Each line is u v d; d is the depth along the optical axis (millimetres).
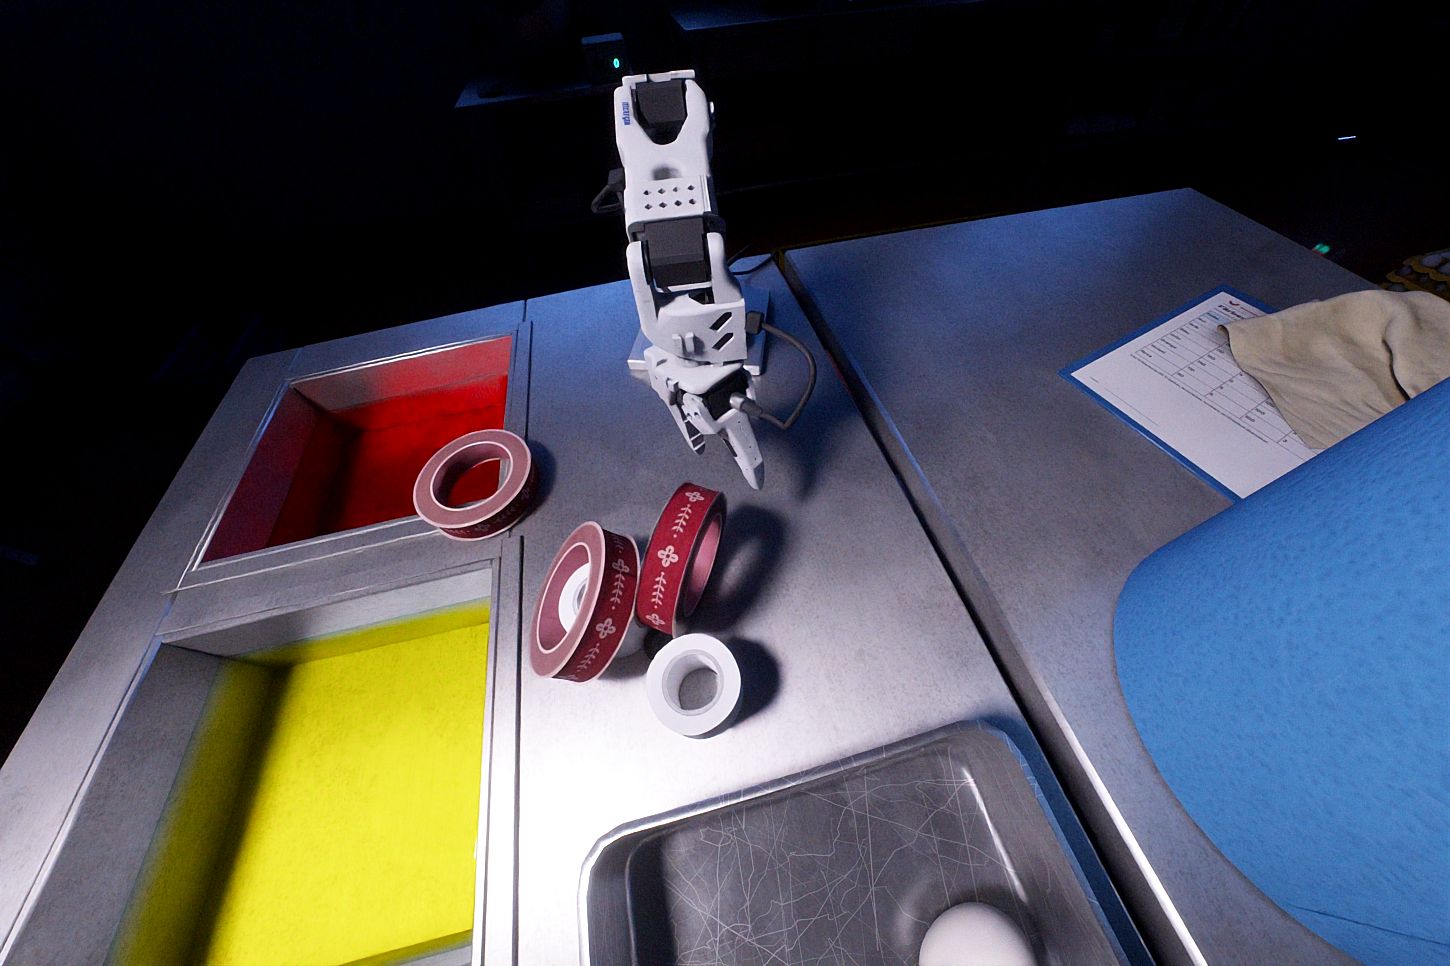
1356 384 422
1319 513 195
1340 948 207
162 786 314
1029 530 362
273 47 1835
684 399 293
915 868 241
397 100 2083
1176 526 356
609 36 1649
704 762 279
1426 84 2662
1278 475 375
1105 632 311
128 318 2190
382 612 381
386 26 1880
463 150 2312
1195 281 551
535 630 308
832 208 2502
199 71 1829
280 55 1860
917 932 225
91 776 281
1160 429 411
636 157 262
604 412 463
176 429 1728
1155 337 487
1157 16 2304
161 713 325
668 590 258
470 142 2292
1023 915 226
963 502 381
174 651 343
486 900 241
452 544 381
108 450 1678
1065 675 297
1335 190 2438
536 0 1755
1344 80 3178
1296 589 193
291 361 545
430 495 378
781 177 2232
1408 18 2907
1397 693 155
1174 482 380
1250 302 517
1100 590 329
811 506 386
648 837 254
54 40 1652
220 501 415
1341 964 208
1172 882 231
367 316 2122
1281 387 433
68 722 305
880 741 281
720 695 258
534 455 434
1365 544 171
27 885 247
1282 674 193
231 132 2008
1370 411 409
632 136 267
